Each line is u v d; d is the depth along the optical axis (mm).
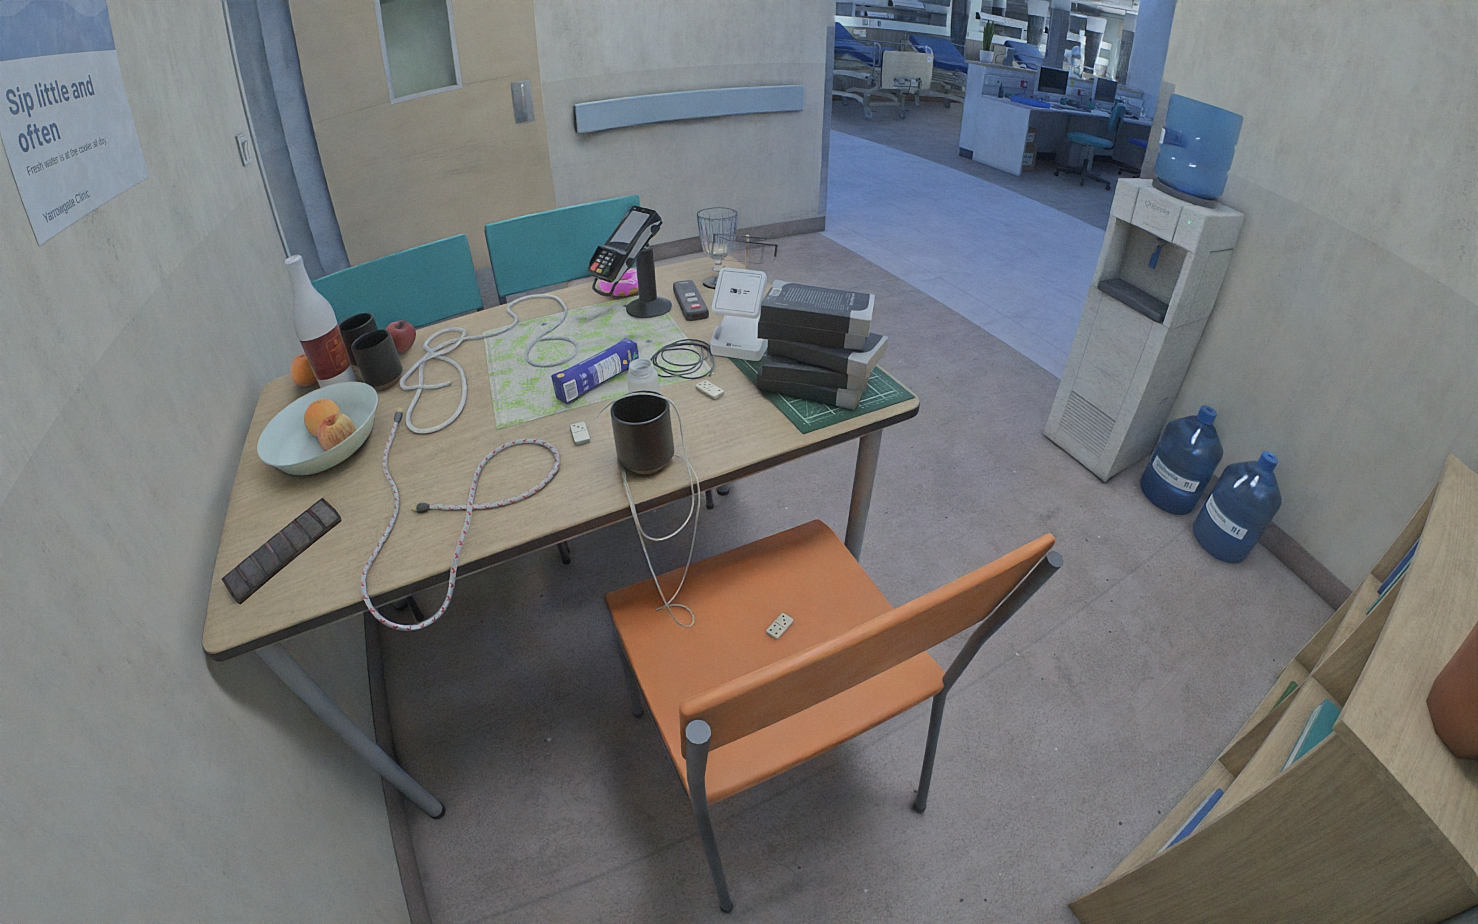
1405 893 357
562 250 1592
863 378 912
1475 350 902
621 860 1088
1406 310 1067
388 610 1532
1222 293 1613
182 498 669
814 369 937
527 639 1490
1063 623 1527
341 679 1091
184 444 707
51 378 396
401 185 2275
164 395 666
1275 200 1328
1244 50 1197
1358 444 1315
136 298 605
